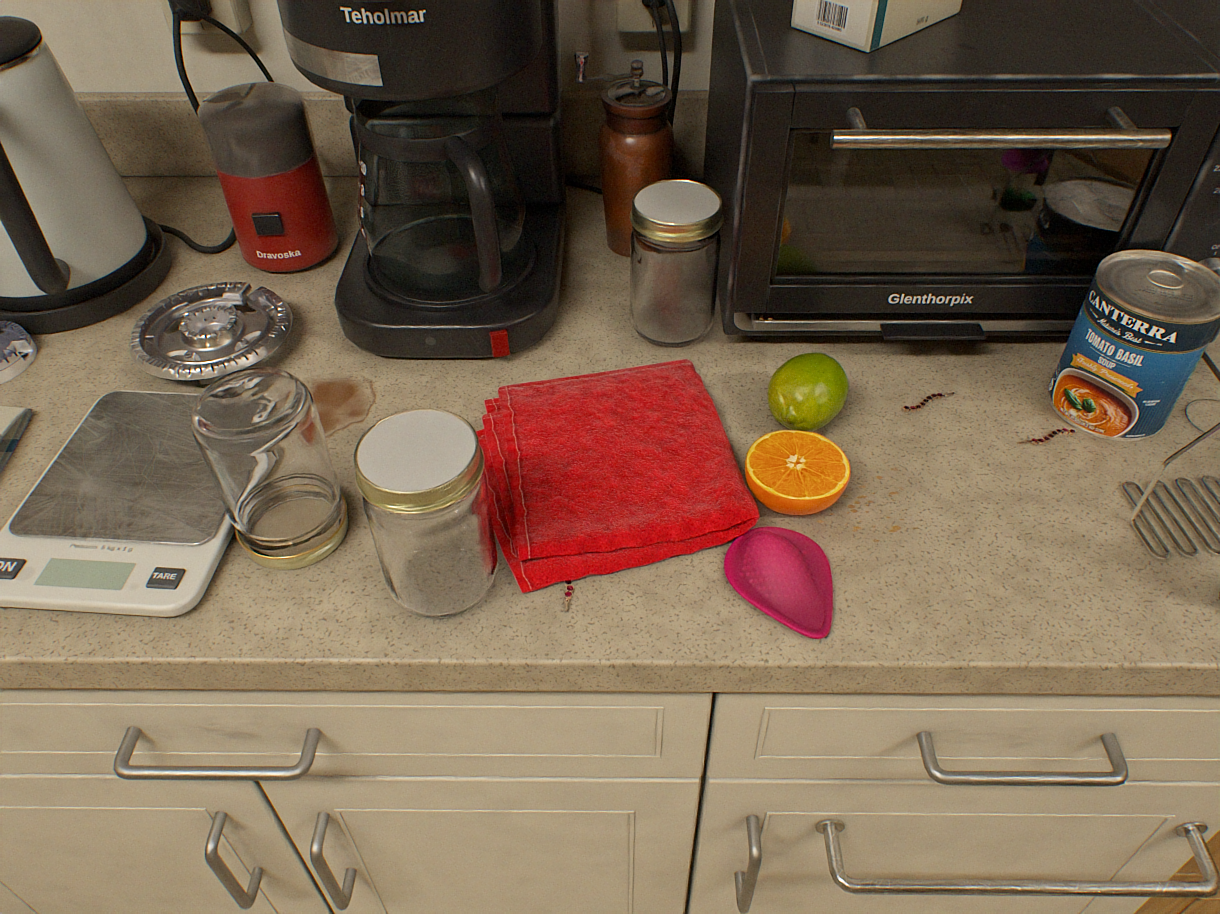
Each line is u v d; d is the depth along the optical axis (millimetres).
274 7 919
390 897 869
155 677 583
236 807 742
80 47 948
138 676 583
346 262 821
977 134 590
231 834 777
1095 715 631
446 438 534
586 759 681
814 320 747
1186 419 721
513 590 608
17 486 679
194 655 574
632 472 663
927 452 697
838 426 719
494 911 891
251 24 931
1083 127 633
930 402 738
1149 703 620
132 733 652
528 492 649
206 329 785
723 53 773
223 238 925
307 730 655
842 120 628
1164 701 618
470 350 766
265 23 930
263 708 634
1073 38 665
